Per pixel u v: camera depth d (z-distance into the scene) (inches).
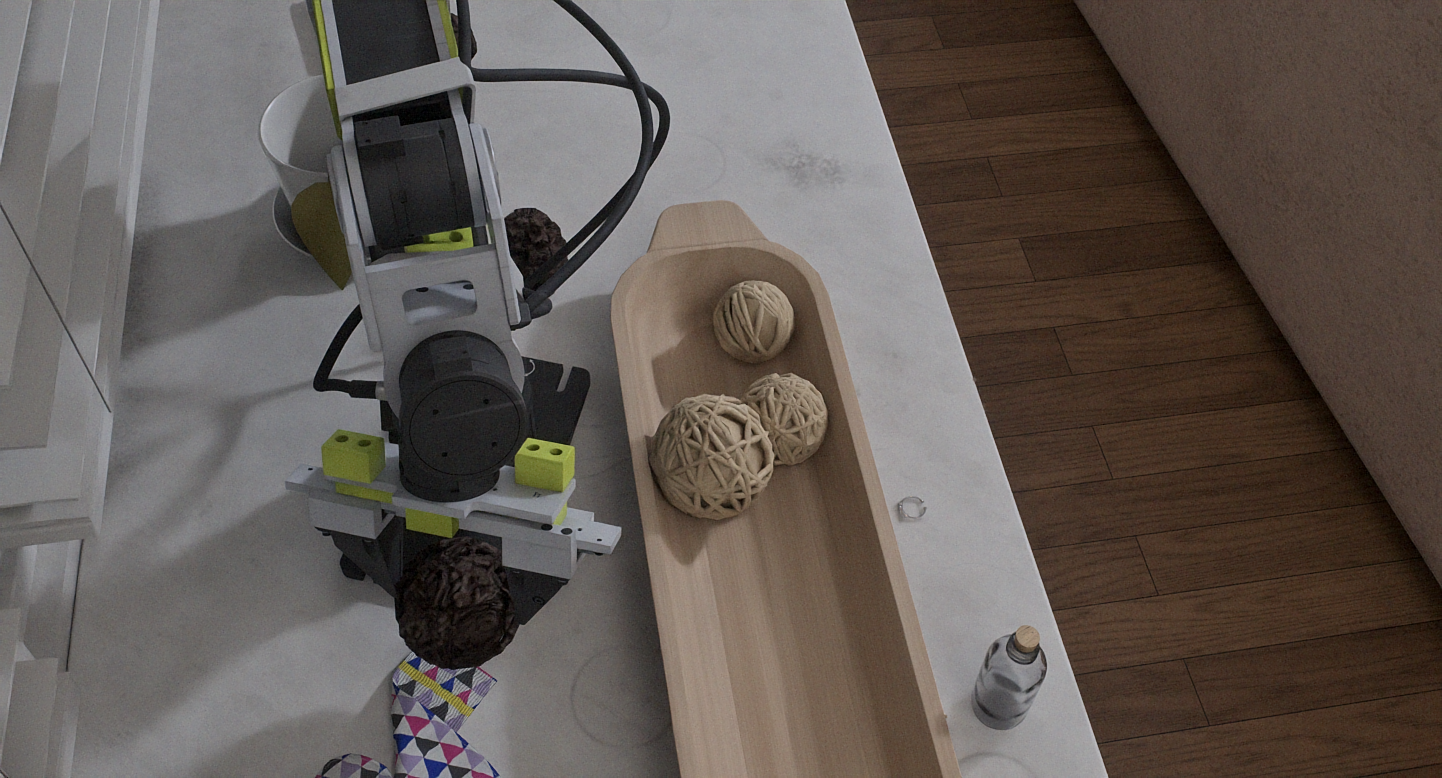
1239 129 73.84
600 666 38.17
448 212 28.54
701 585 38.99
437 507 31.46
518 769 36.36
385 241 28.62
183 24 53.33
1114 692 63.89
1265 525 69.55
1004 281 78.57
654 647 38.56
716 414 38.17
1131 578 67.48
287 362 43.94
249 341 44.38
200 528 40.28
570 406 42.78
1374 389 66.85
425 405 26.89
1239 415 73.56
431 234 30.67
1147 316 77.41
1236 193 75.34
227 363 43.84
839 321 45.74
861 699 37.16
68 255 33.80
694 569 39.23
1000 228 81.00
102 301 35.75
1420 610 67.00
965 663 38.61
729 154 50.19
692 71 52.77
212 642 38.18
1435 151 59.61
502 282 28.22
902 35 90.96
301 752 36.42
